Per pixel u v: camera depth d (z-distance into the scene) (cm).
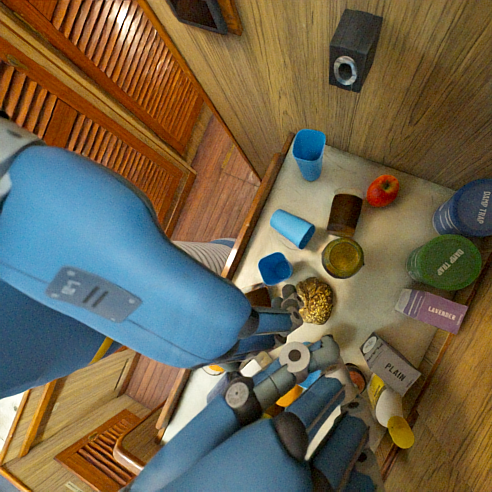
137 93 99.1
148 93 103.4
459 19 19.7
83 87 77.9
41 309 36.0
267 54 32.0
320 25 25.2
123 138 95.5
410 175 44.0
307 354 17.1
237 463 10.4
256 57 33.4
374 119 34.9
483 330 32.6
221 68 39.0
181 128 127.7
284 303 24.6
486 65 22.0
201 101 131.9
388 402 34.7
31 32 66.9
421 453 34.6
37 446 106.4
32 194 8.4
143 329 13.1
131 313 12.3
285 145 48.1
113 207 9.7
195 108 130.2
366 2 21.4
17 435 95.9
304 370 16.5
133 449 49.5
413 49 23.4
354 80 25.3
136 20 87.9
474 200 34.5
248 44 31.8
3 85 61.8
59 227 8.9
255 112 47.4
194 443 11.6
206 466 10.5
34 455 102.8
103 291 11.2
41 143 9.8
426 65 24.3
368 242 45.2
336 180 46.5
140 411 146.2
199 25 29.6
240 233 46.3
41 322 36.5
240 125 55.7
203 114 139.1
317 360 17.1
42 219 8.7
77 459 107.1
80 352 45.6
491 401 26.7
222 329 13.8
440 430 32.0
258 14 27.1
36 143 9.4
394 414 32.8
